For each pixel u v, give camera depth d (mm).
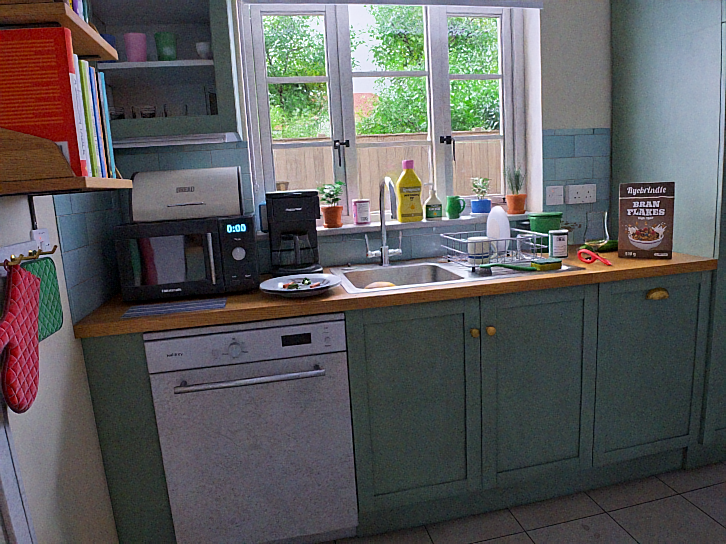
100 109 1061
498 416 1694
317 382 1531
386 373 1586
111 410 1443
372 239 2111
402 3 1970
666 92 1904
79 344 1381
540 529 1707
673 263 1718
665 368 1810
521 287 1603
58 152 897
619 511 1763
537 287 1615
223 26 1577
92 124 996
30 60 878
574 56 2168
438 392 1633
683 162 1860
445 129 2273
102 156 1041
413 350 1592
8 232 1044
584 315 1691
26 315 984
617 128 2204
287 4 2053
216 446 1499
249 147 2091
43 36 876
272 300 1522
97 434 1443
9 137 876
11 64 873
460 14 2217
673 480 1913
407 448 1643
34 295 1026
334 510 1613
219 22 1573
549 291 1649
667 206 1773
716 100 1685
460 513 1800
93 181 955
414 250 2155
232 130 1634
